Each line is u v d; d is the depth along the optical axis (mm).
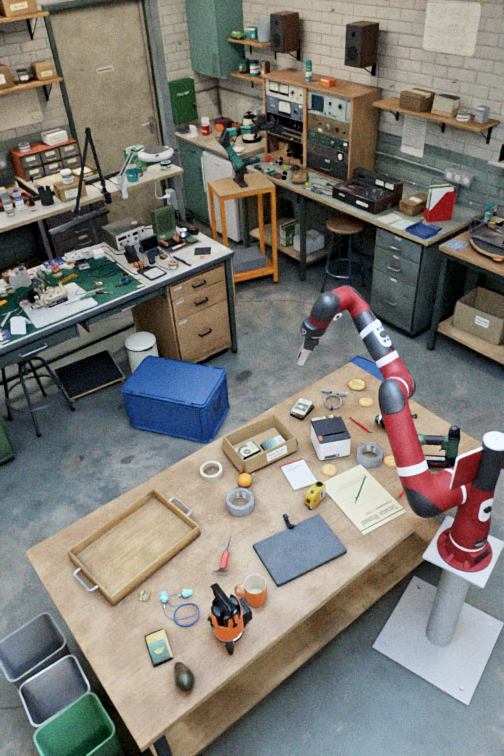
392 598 2955
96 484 3639
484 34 3737
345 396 2919
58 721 2249
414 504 2123
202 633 2029
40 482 3676
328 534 2284
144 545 2306
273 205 4884
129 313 5106
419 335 4628
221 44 5344
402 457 2106
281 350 4580
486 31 3723
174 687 1896
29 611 3010
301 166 5130
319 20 4697
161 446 3858
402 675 2667
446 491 2114
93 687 2702
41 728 2202
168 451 3820
